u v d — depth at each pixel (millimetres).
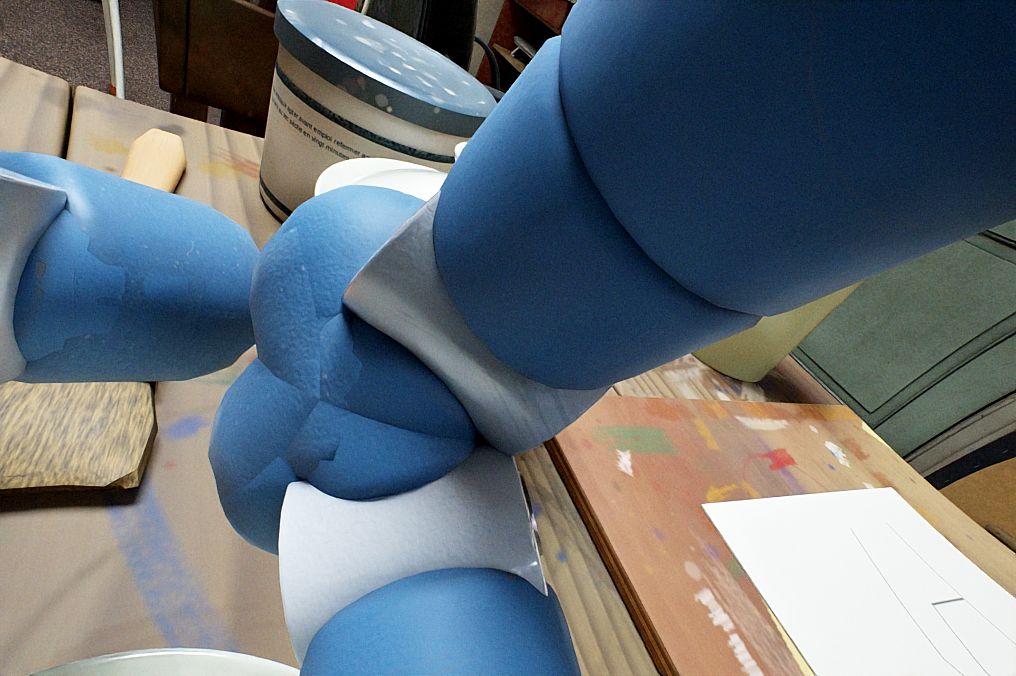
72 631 125
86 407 150
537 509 207
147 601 133
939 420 1704
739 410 327
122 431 150
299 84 237
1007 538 1507
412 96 228
